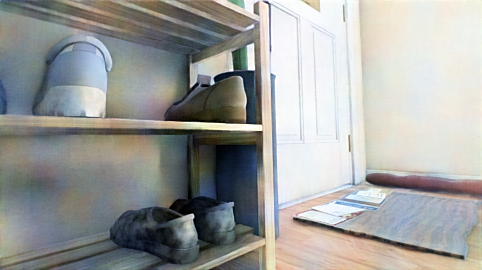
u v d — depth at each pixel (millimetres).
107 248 485
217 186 724
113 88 623
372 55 1643
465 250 593
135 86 660
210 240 495
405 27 1516
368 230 738
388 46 1578
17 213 492
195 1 457
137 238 475
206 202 588
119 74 634
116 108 625
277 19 1096
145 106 675
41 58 529
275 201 704
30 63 517
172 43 665
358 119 1615
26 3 452
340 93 1460
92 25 541
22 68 508
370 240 689
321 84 1327
